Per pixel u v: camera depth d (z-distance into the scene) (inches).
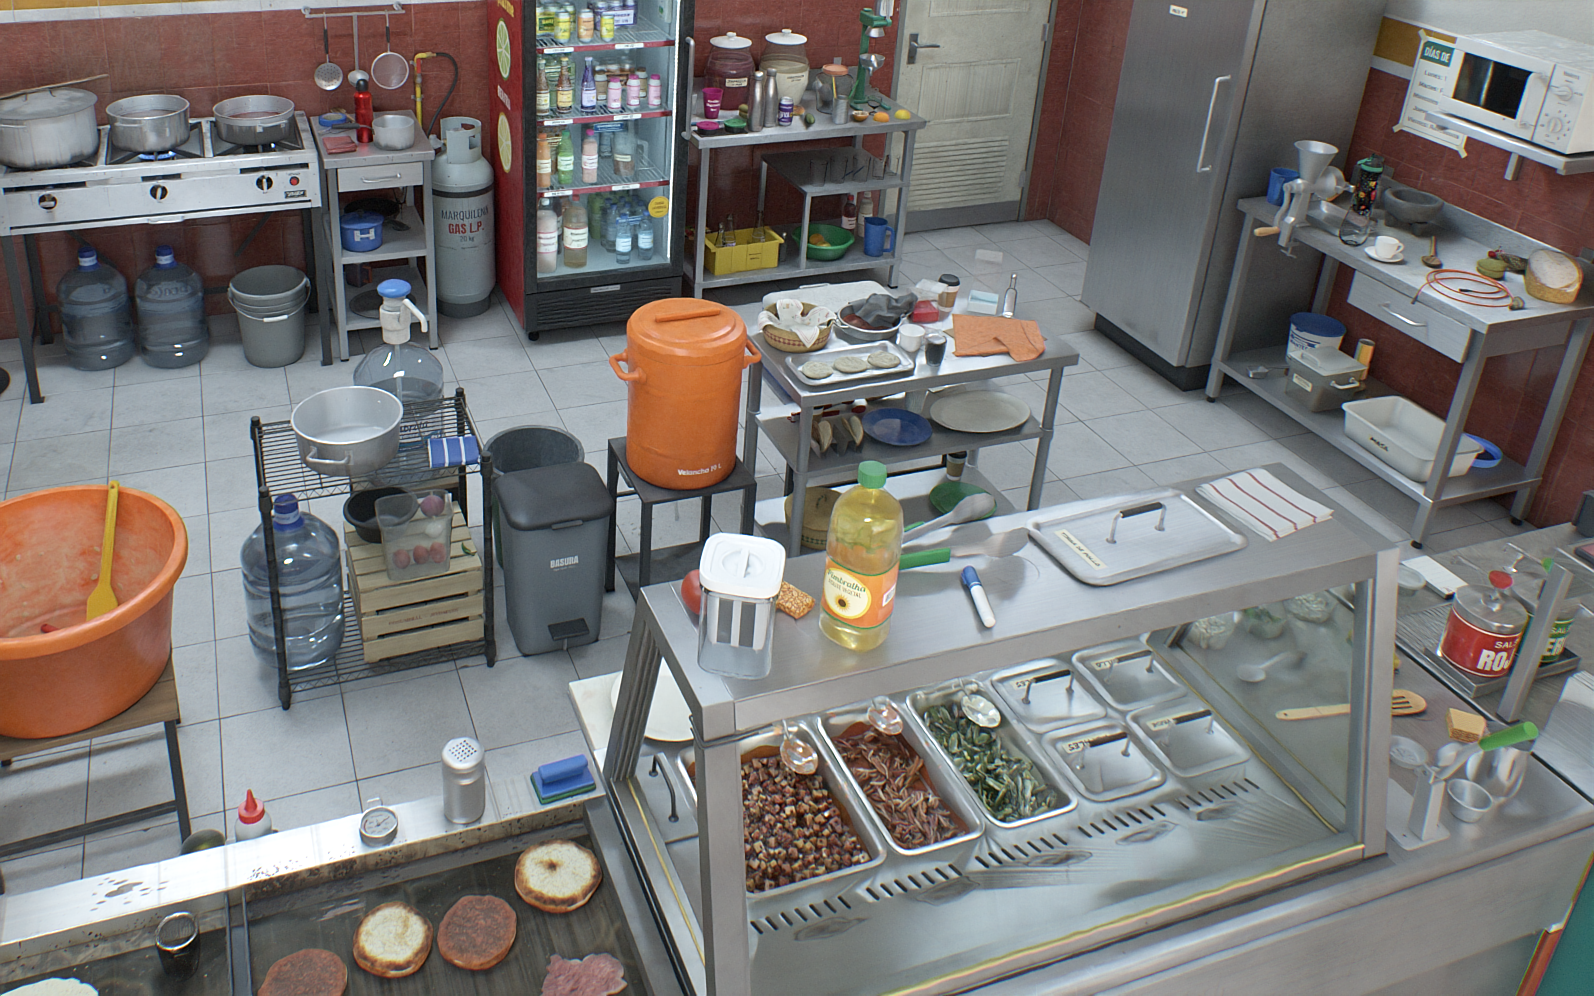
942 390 162.61
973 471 170.39
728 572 66.19
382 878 80.77
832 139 252.47
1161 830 84.42
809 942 76.16
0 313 213.04
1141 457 192.09
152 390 201.26
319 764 133.77
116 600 126.18
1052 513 81.52
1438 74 185.87
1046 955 75.46
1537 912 88.50
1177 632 97.77
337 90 217.05
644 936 75.89
